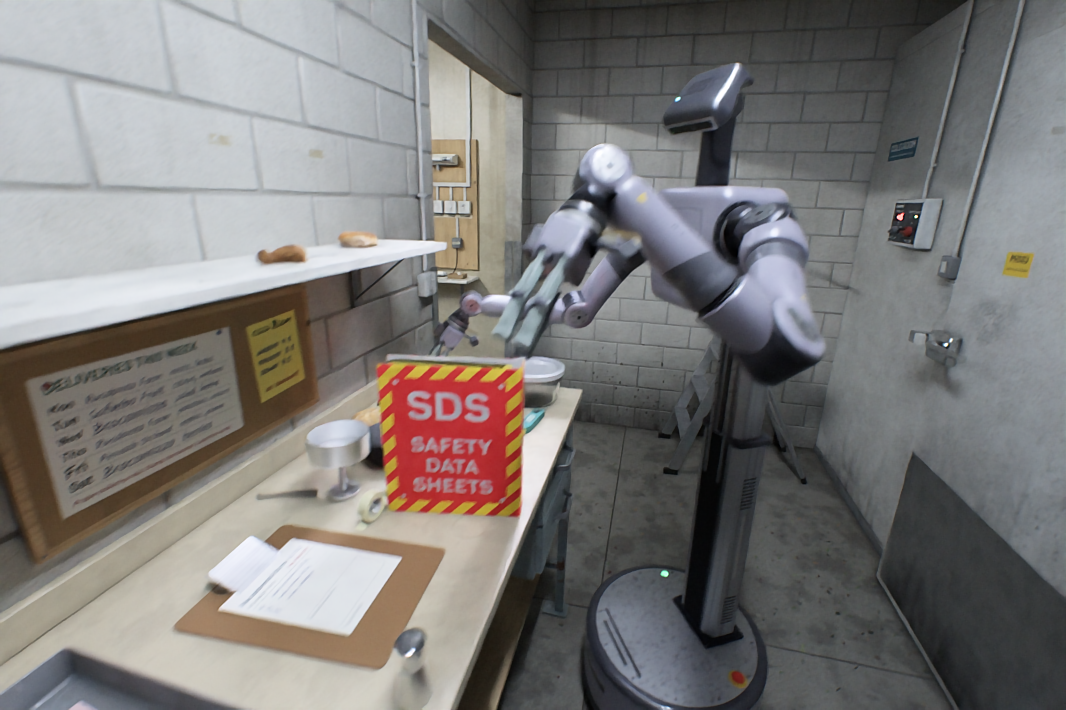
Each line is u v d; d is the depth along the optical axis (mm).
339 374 1252
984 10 1706
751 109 2559
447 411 851
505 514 908
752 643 1360
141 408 744
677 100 996
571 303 1355
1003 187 1417
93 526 694
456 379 833
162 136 757
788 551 2088
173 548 804
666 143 2698
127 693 564
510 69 2373
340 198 1196
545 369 1396
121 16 687
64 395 644
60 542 654
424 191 1618
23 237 602
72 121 641
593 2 2590
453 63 2838
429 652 633
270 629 656
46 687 557
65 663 575
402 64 1417
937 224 1871
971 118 1723
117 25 683
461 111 2903
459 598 720
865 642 1661
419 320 1666
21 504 609
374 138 1313
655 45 2579
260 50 923
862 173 2525
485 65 2075
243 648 631
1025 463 1248
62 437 646
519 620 1432
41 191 618
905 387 1995
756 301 564
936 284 1842
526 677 1505
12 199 588
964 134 1755
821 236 2651
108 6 670
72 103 642
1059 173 1222
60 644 629
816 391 2880
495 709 1183
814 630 1701
